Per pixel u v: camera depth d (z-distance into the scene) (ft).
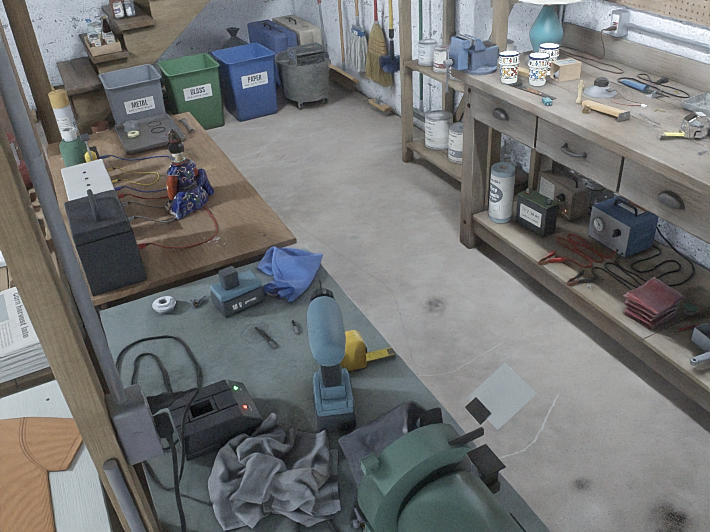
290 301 5.045
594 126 7.223
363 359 4.351
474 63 8.859
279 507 3.463
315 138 14.897
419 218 11.594
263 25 18.331
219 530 3.417
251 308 5.029
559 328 8.885
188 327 4.879
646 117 7.362
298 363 4.476
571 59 8.587
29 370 4.921
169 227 6.164
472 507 2.618
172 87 14.871
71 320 2.500
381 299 9.685
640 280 8.589
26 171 7.643
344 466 3.724
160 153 7.657
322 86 16.176
